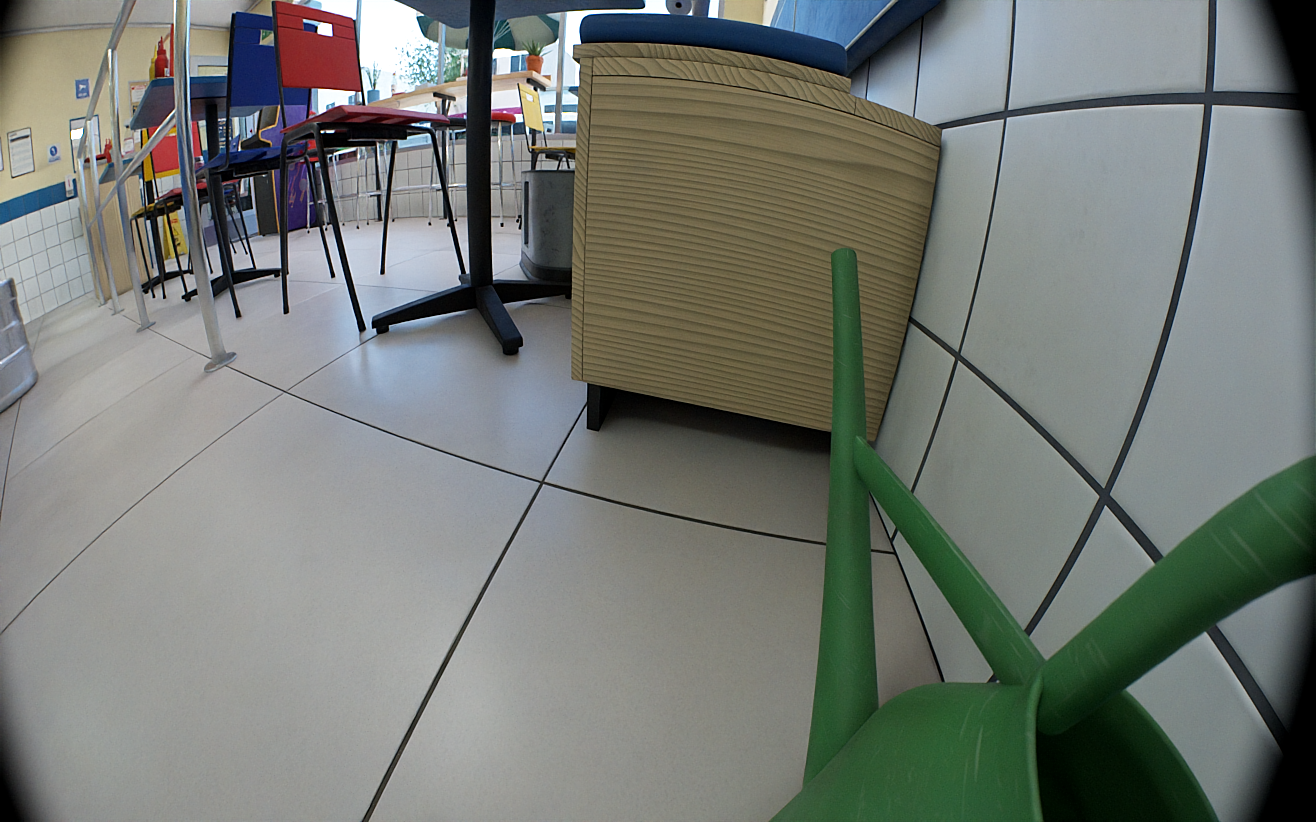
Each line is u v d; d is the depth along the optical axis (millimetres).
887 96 452
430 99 2697
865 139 337
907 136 322
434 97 2516
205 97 734
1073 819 53
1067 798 58
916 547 137
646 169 402
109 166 707
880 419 443
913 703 101
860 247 379
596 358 497
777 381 457
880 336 408
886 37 394
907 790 71
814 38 324
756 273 418
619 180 412
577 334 491
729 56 348
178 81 322
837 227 379
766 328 438
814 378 445
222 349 569
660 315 460
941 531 125
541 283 998
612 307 469
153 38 1579
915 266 369
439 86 2425
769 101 349
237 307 812
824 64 331
